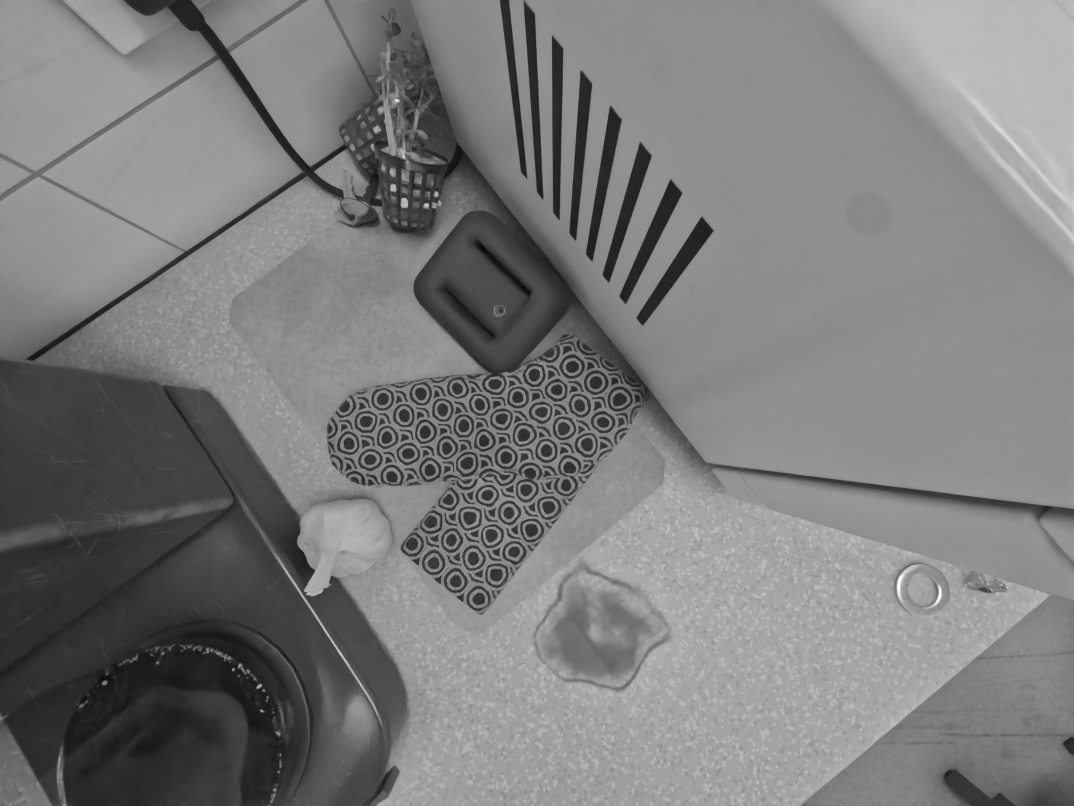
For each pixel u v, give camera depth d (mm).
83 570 218
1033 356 79
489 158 289
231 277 345
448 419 322
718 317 165
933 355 96
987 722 1153
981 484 108
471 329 305
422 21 234
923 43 67
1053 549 103
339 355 335
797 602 317
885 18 68
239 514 280
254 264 346
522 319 296
